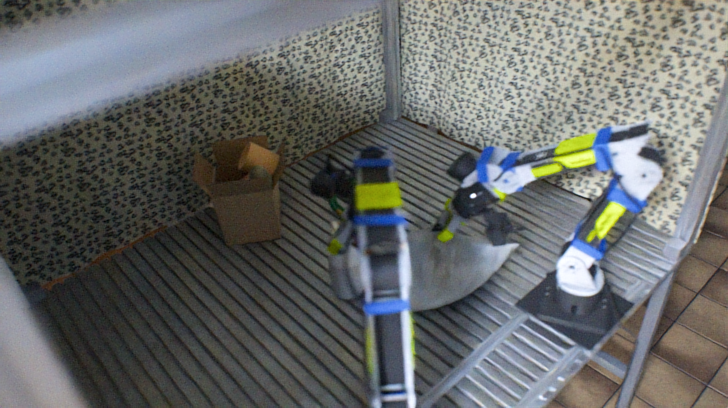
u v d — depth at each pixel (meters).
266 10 0.360
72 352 1.315
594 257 1.149
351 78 1.922
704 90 1.268
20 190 1.345
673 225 1.466
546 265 1.426
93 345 1.312
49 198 1.395
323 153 1.934
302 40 1.719
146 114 1.477
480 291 1.370
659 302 1.545
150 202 1.600
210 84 1.579
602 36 1.386
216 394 1.185
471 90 1.794
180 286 1.451
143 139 1.501
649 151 1.020
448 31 1.760
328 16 0.383
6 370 0.336
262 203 1.497
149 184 1.572
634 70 1.370
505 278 1.405
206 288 1.442
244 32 0.345
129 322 1.363
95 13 0.309
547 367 1.185
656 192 1.472
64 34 0.284
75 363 1.273
